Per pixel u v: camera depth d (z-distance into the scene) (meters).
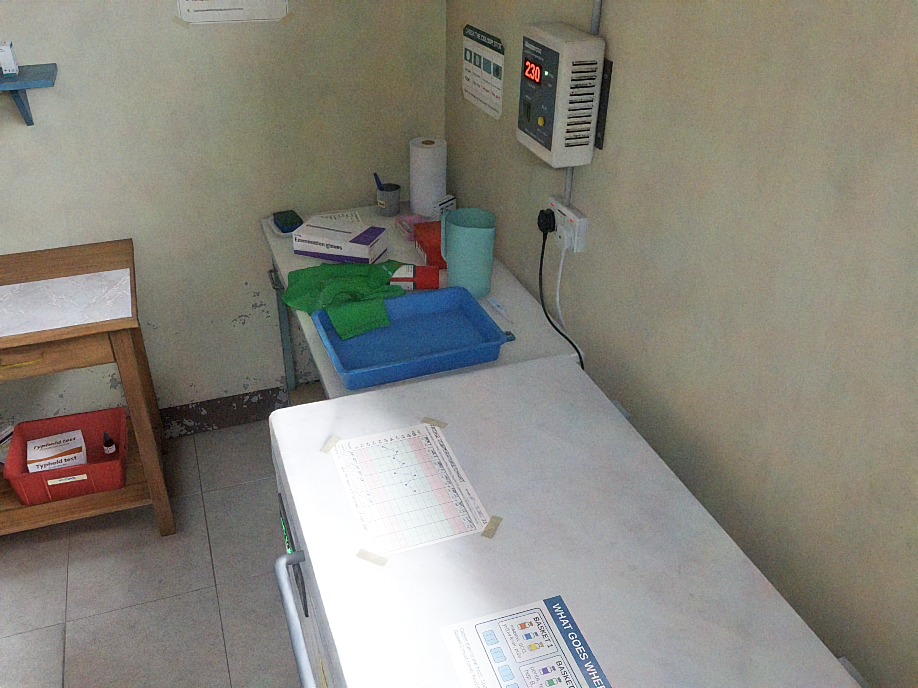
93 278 2.139
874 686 1.169
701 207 1.375
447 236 1.988
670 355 1.547
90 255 2.261
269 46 2.236
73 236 2.313
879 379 1.069
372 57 2.354
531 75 1.669
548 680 1.051
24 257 2.243
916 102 0.942
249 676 2.000
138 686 1.966
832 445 1.174
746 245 1.281
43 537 2.378
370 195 2.582
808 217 1.142
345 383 1.686
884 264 1.029
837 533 1.194
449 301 1.984
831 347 1.143
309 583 1.268
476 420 1.525
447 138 2.543
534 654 1.085
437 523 1.292
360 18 2.284
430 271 2.049
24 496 2.240
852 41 1.014
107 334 2.005
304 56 2.284
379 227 2.250
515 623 1.128
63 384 2.541
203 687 1.970
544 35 1.588
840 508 1.179
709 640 1.110
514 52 1.970
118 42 2.094
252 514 2.485
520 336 1.900
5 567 2.274
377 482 1.371
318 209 2.543
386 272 2.037
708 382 1.443
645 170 1.518
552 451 1.452
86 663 2.016
